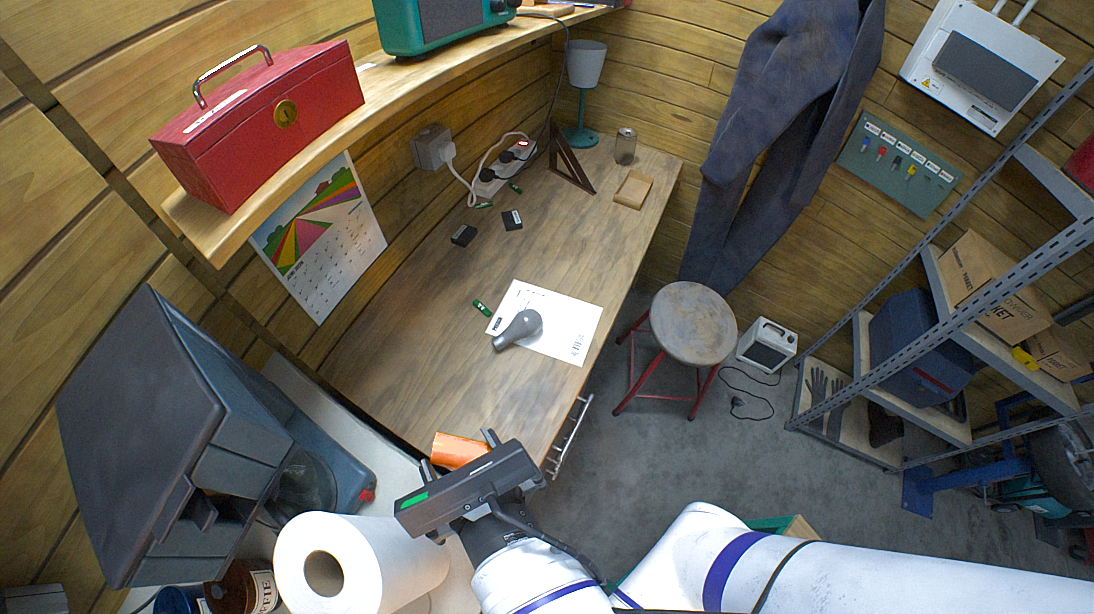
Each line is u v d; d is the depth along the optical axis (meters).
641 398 1.451
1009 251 0.529
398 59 0.409
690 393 1.457
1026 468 0.554
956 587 0.070
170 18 0.176
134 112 0.193
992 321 0.497
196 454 0.166
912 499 1.050
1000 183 0.455
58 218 0.158
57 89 0.117
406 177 0.726
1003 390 0.788
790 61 0.566
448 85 0.688
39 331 0.160
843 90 0.499
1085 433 0.417
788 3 0.477
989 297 0.427
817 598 0.131
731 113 0.784
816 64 0.517
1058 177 0.265
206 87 0.259
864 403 1.276
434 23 0.362
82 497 0.123
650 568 0.293
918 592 0.083
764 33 0.562
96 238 0.203
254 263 0.456
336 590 0.216
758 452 1.298
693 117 0.963
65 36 0.104
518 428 0.642
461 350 0.725
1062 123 0.270
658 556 0.301
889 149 0.632
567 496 1.244
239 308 0.494
